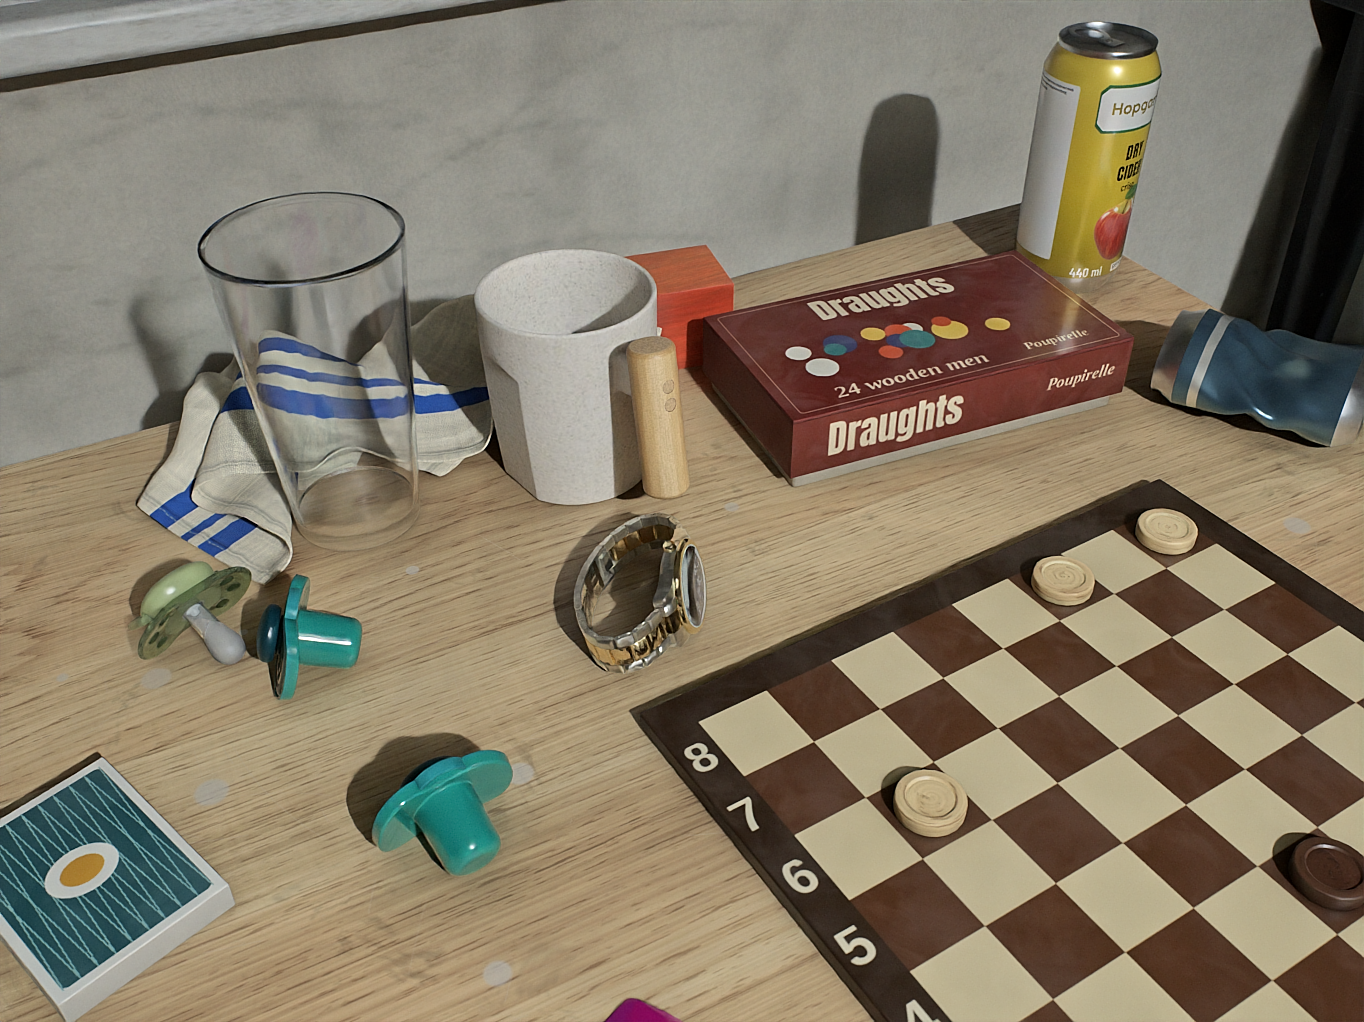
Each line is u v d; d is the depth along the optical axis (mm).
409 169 858
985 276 743
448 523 640
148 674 560
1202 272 1307
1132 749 512
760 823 485
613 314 665
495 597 597
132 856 471
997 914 453
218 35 717
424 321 767
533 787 510
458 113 852
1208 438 692
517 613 589
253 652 570
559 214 928
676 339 738
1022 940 445
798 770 505
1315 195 1241
